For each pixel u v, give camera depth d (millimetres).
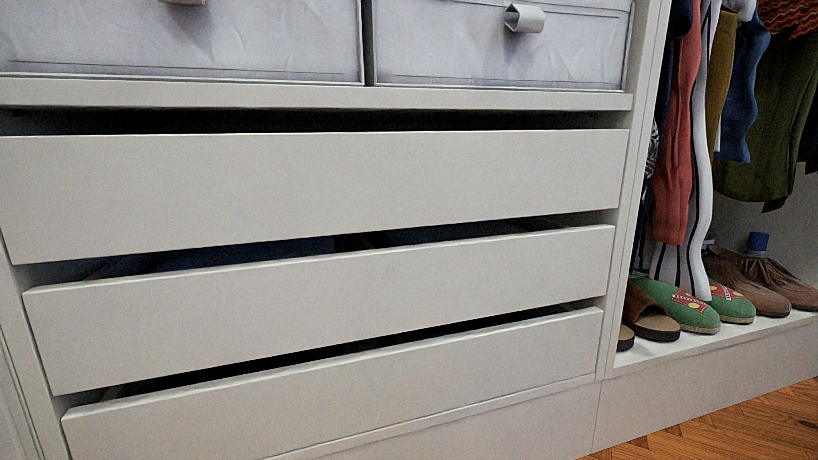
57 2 300
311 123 924
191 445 415
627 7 467
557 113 559
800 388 815
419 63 404
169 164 341
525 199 475
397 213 424
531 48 443
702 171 571
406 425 505
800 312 791
